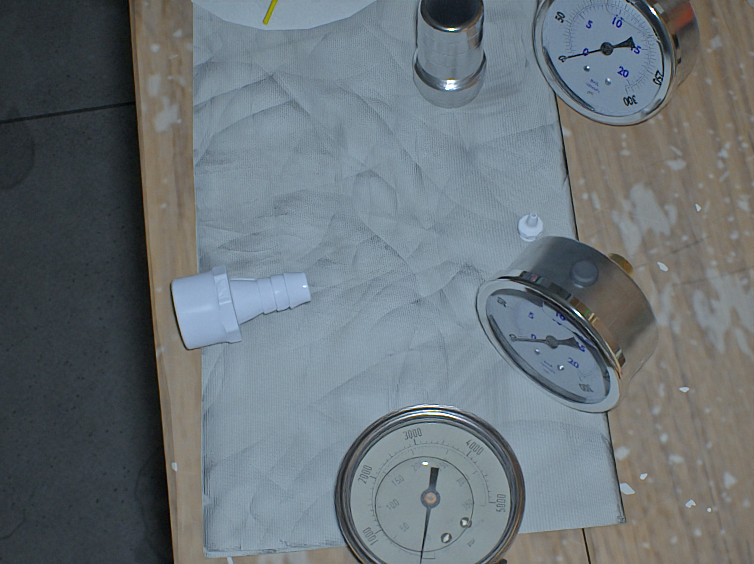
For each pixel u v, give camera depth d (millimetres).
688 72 552
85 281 1541
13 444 1458
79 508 1427
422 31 538
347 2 593
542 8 551
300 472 510
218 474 510
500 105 579
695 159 569
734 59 590
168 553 1406
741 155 569
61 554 1406
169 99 585
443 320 536
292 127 574
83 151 1614
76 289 1537
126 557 1404
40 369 1495
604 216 558
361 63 588
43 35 1688
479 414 519
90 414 1472
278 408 521
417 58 569
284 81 584
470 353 530
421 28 536
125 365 1496
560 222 555
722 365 529
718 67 588
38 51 1677
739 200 560
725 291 542
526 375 520
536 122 575
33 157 1612
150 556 1404
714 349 532
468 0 541
